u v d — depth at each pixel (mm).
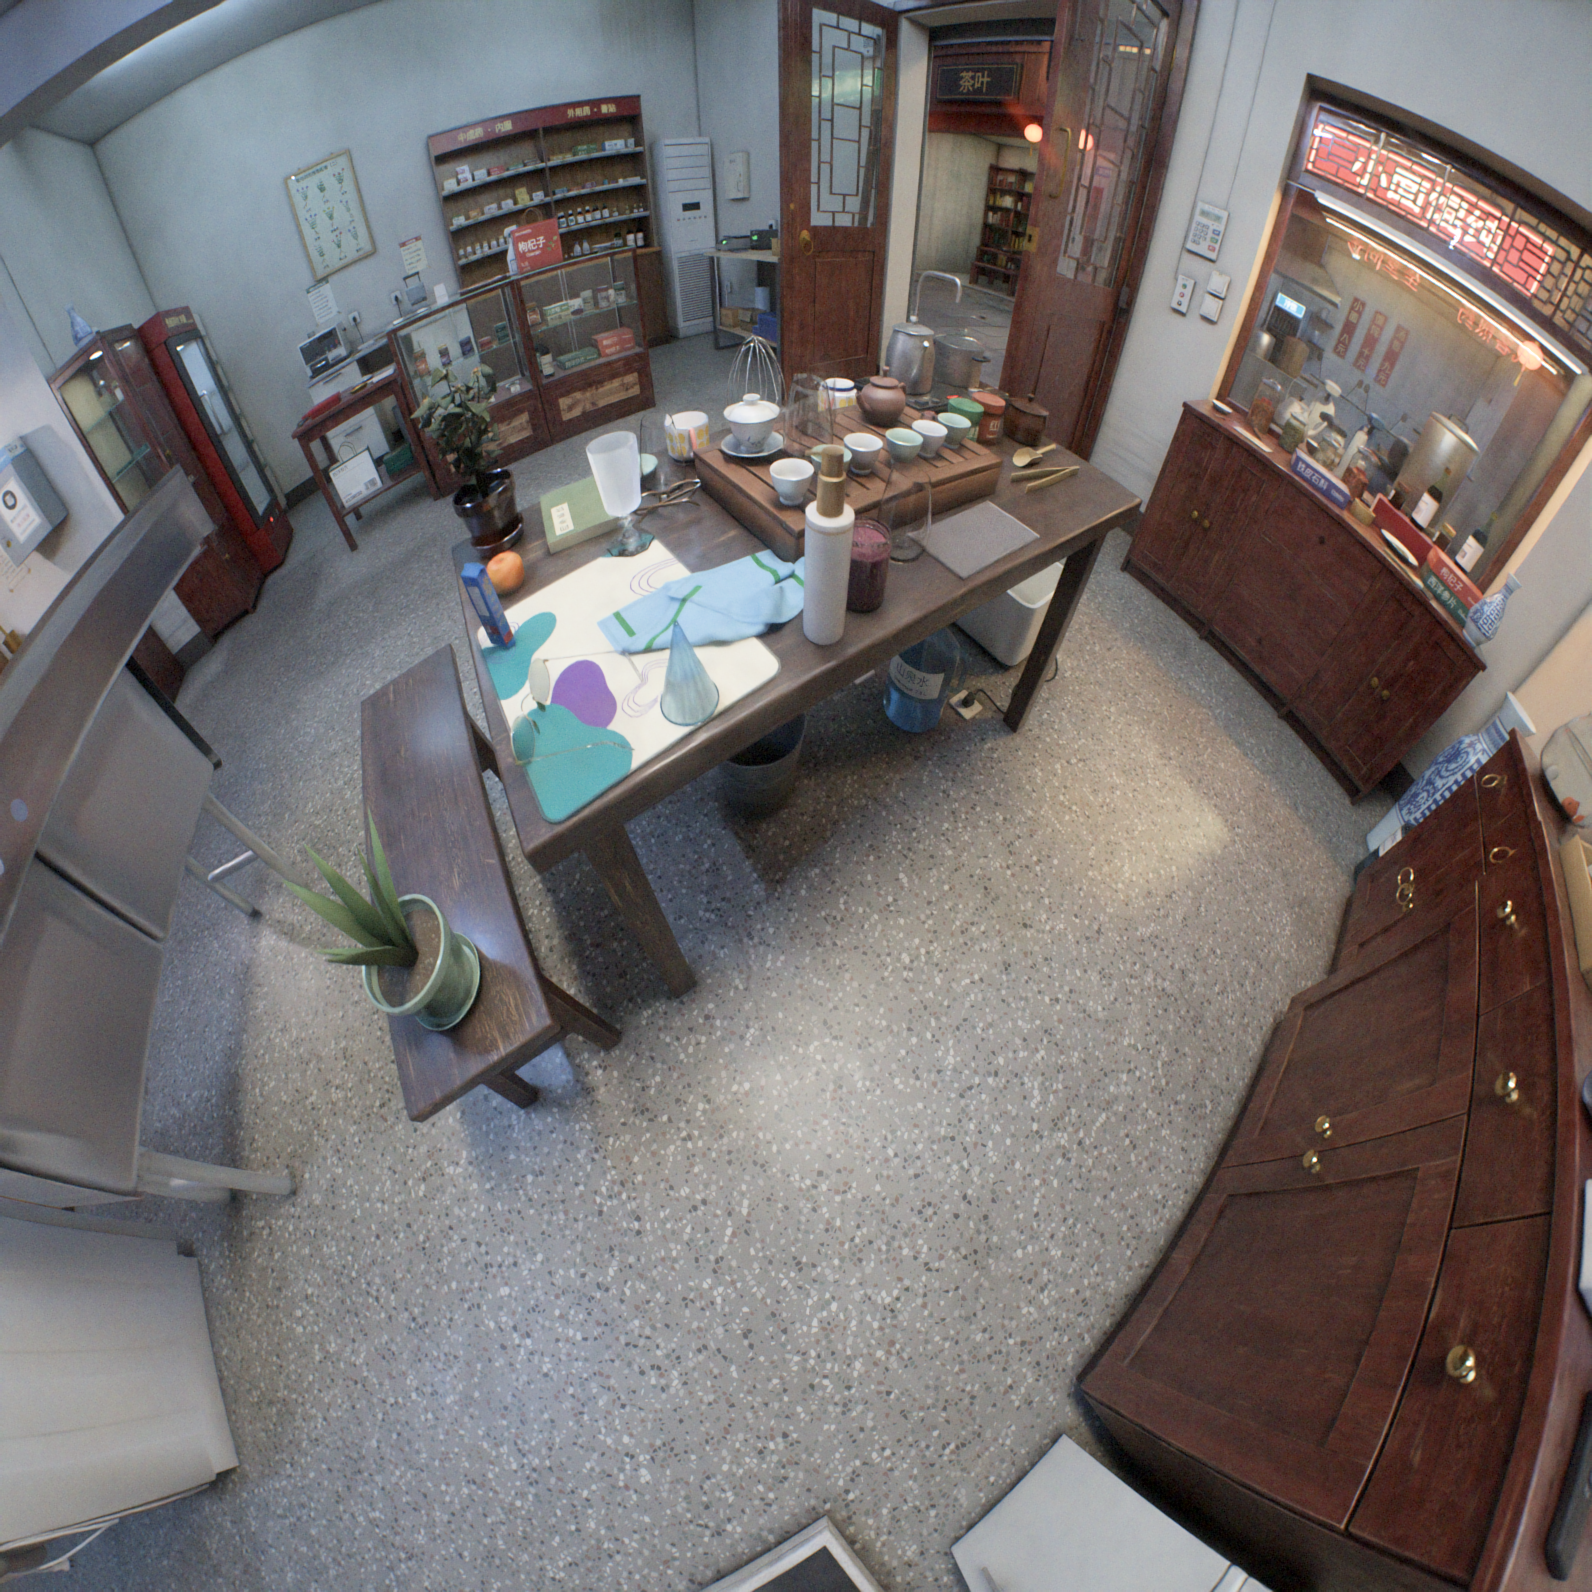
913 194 2285
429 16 1336
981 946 1134
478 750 1173
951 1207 846
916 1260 797
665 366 3656
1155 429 1803
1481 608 637
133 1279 383
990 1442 584
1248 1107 826
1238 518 1396
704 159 3109
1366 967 652
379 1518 407
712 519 774
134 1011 455
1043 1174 859
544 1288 758
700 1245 824
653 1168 901
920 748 1444
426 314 1844
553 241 2019
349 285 2377
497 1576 400
